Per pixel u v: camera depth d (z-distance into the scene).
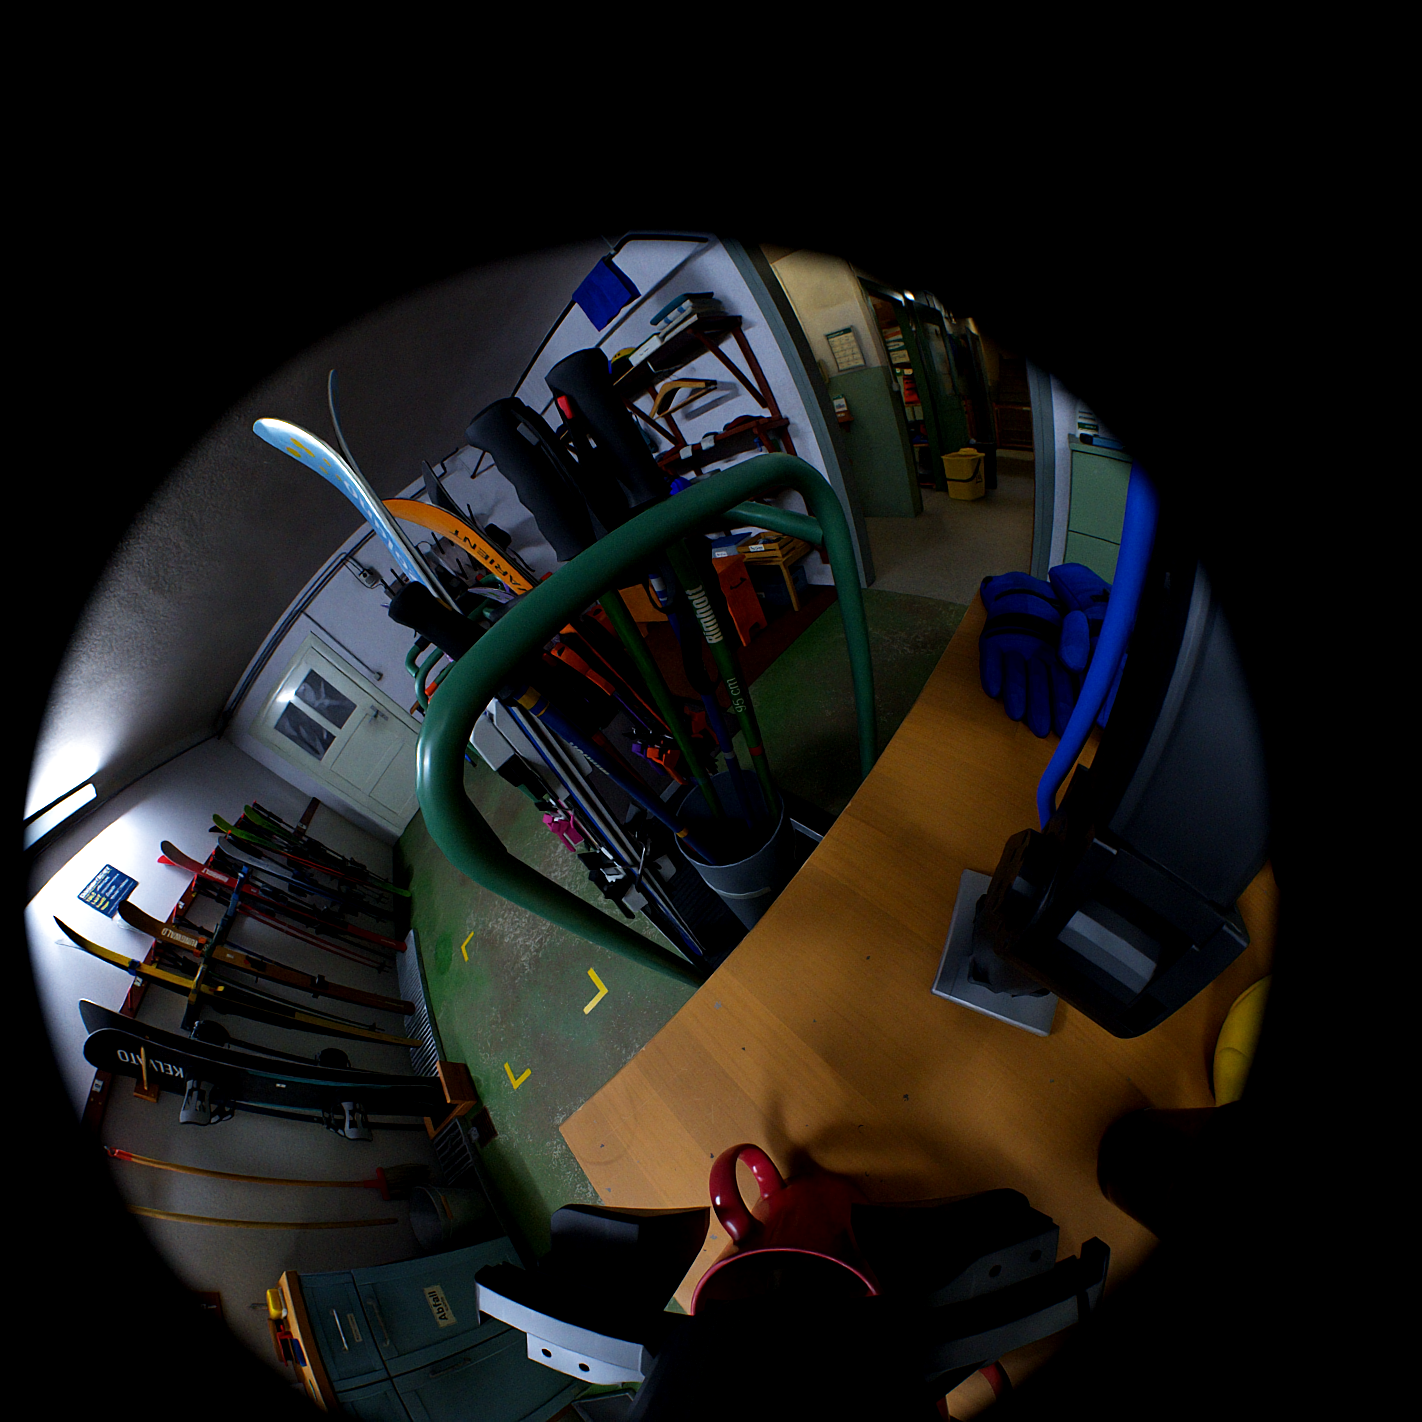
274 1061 0.677
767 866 0.471
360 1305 0.282
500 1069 1.250
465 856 0.166
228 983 0.858
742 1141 0.186
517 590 0.456
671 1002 1.053
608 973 1.214
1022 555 0.968
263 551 0.786
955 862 0.193
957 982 0.157
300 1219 0.474
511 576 0.413
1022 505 1.085
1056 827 0.073
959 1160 0.115
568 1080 1.089
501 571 0.411
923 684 1.058
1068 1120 0.086
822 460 0.935
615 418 0.103
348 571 1.724
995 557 1.075
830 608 1.530
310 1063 1.007
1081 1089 0.089
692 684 0.312
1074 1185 0.064
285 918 1.435
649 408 1.059
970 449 1.080
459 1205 0.826
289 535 0.886
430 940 1.963
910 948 0.189
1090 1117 0.077
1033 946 0.070
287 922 1.433
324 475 0.131
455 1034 1.476
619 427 0.108
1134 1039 0.076
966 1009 0.154
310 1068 0.782
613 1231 0.068
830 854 0.246
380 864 2.855
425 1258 0.529
